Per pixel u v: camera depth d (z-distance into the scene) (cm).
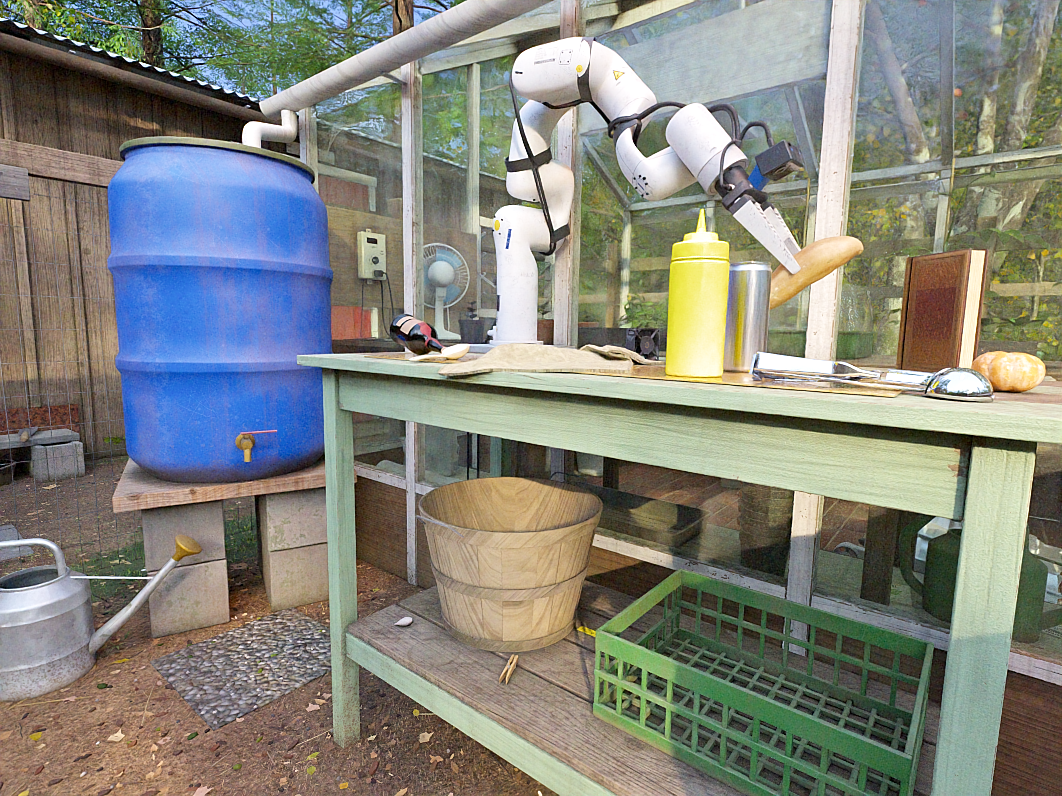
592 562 142.3
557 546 100.3
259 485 158.0
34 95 313.9
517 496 131.8
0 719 122.4
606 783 75.4
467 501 128.3
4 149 160.8
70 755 112.6
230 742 116.8
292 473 166.3
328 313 174.7
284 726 121.7
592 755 79.2
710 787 74.0
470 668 98.9
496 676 96.8
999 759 93.7
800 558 110.4
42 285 324.0
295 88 183.9
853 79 97.9
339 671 113.5
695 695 76.2
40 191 319.5
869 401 49.2
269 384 153.9
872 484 52.3
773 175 85.8
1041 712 89.8
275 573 168.3
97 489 290.1
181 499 148.7
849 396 52.8
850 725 86.1
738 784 73.3
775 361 61.4
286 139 188.3
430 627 112.2
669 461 65.0
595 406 70.7
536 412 76.8
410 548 188.1
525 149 117.0
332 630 113.8
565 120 135.3
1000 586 46.3
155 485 151.9
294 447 161.2
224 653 147.3
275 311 153.2
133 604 142.5
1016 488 45.1
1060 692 88.2
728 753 80.0
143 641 153.1
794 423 56.1
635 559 134.3
